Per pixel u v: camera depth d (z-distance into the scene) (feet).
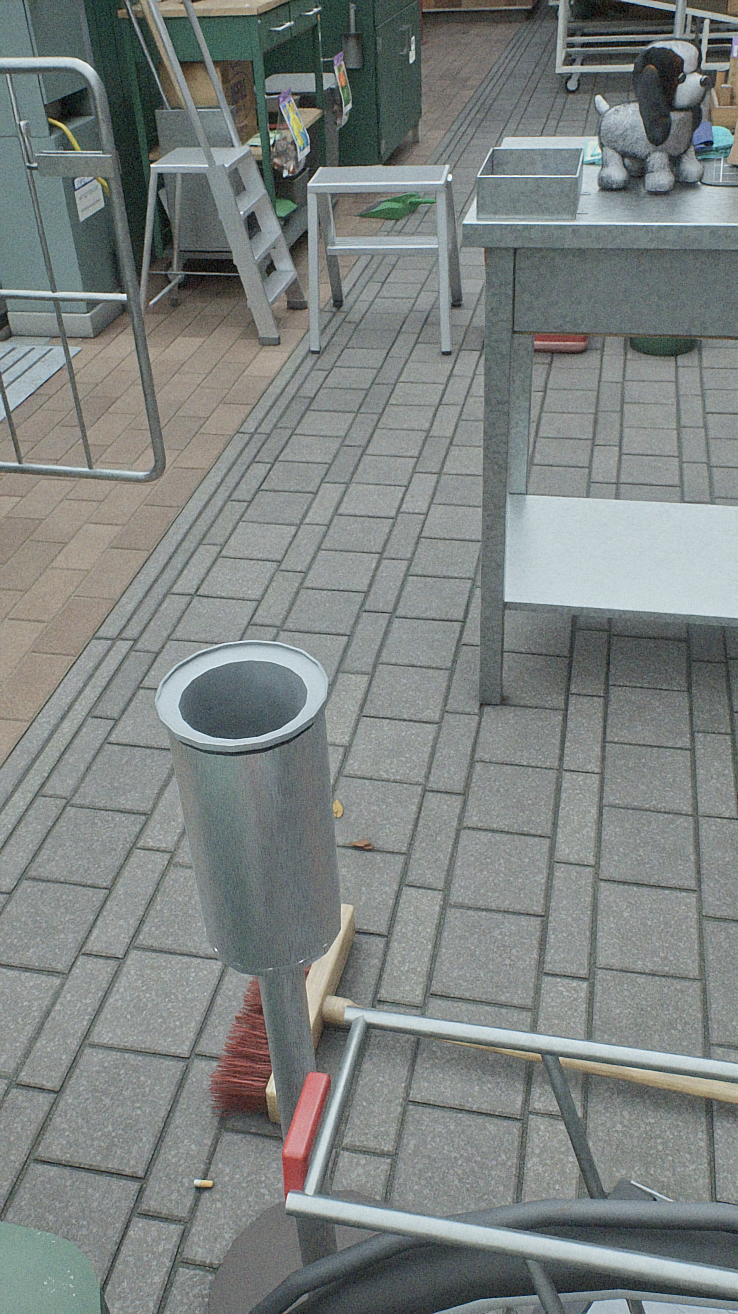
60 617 7.724
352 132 16.700
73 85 11.454
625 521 7.142
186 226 12.774
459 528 8.499
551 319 5.350
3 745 6.616
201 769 2.295
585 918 5.357
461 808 6.023
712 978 5.050
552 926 5.325
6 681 7.156
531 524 7.164
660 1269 1.726
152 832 5.966
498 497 5.916
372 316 12.496
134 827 6.003
